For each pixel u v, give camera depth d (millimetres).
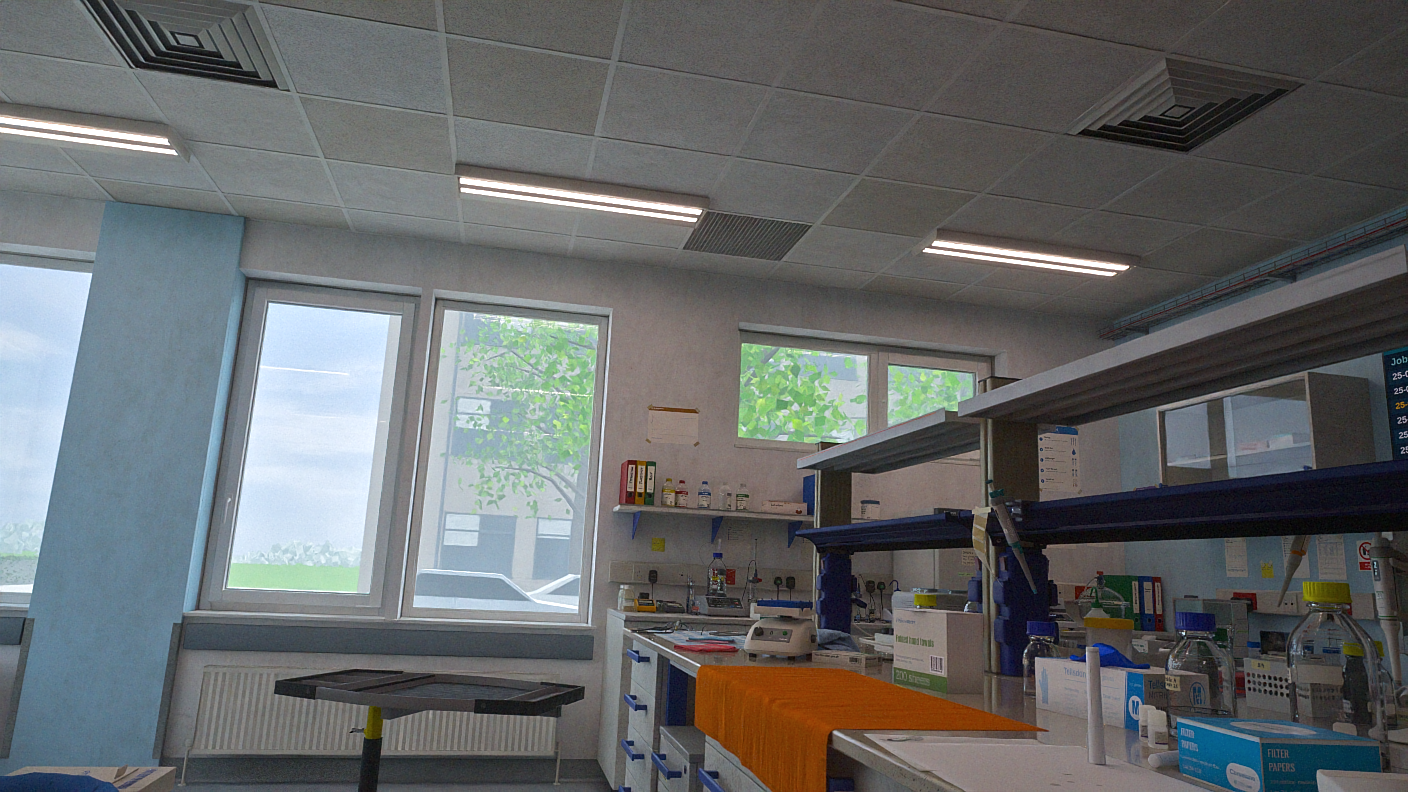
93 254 4791
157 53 3362
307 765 4533
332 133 3913
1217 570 5012
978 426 2464
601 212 4523
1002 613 2186
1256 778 922
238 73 3475
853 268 5291
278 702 4449
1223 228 4465
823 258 5150
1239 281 5040
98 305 4677
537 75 3375
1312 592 1177
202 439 4668
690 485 5230
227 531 4810
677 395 5312
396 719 4552
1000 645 2183
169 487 4593
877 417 5771
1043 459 5765
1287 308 1324
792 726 1386
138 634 4443
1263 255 4797
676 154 3960
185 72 3486
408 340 5201
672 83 3388
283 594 4814
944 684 1739
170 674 4441
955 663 1746
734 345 5448
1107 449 5883
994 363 5993
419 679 2824
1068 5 2829
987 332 5846
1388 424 4112
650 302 5381
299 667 4522
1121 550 5769
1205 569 5098
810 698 1559
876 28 2992
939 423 2372
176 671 4485
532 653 4846
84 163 4339
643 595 4824
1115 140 3653
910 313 5749
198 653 4520
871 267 5260
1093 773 1021
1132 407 2115
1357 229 4183
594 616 4976
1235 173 3890
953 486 5594
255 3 3010
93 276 4697
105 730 4339
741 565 5209
